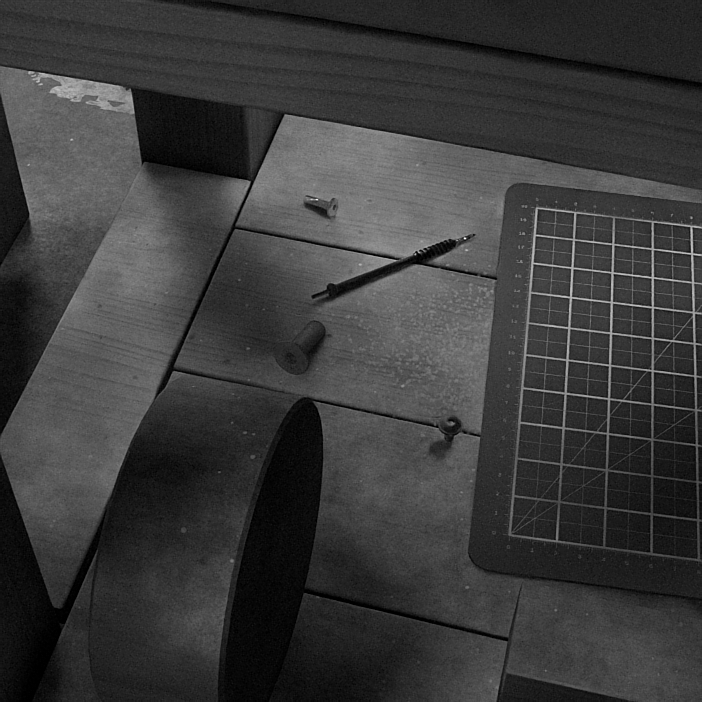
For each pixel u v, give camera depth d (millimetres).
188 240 828
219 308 793
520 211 838
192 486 522
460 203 847
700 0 214
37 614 637
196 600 512
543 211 838
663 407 739
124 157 1205
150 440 536
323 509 702
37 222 1153
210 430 539
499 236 828
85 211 1161
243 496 518
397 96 250
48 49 265
